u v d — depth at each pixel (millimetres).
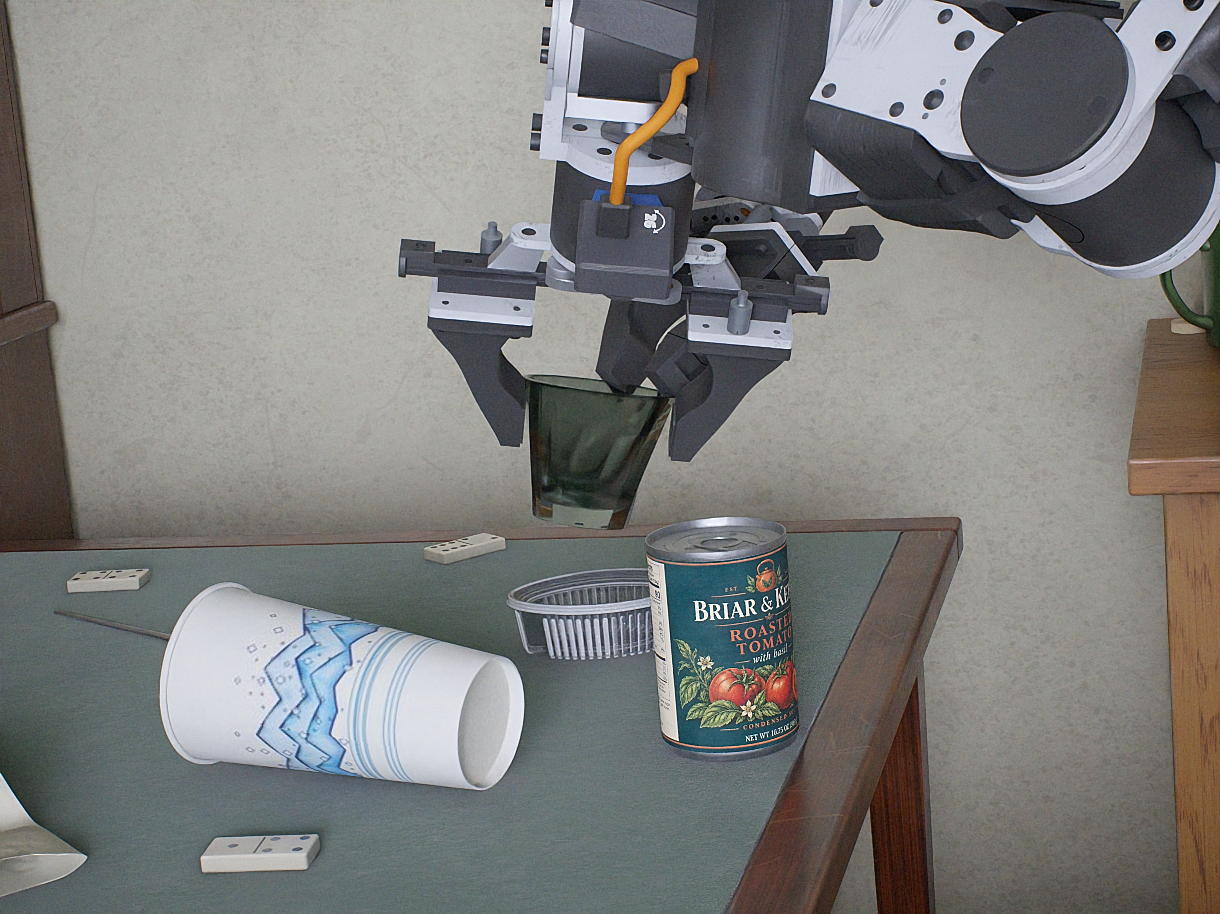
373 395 2202
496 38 2105
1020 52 799
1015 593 2108
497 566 1575
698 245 1023
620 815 1123
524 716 1274
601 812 1129
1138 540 2074
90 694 1377
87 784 1228
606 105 966
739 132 895
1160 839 2127
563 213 997
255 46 2156
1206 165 819
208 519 2266
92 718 1333
